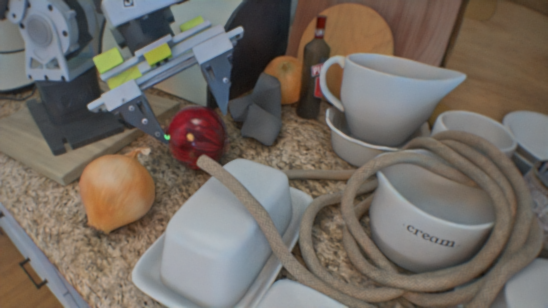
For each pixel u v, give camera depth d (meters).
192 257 0.251
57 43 0.399
